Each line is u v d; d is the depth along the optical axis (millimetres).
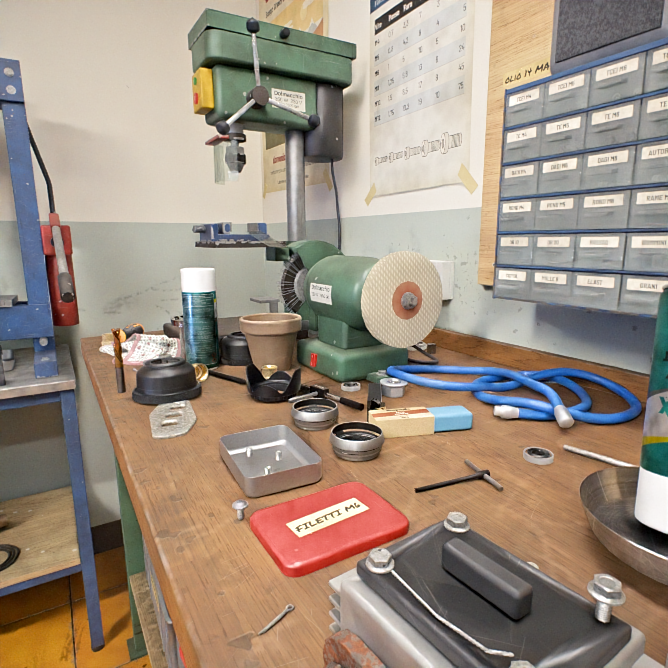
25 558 1286
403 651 200
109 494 1761
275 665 272
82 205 1563
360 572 236
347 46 1139
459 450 548
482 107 920
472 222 972
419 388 776
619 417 617
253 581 339
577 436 585
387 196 1200
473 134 946
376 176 1226
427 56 1025
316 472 471
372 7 1169
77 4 1467
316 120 1072
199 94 1037
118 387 757
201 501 444
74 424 1221
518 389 768
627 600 320
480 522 408
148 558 1167
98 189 1579
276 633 294
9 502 1562
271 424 628
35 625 1442
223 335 1055
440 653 195
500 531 396
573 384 735
